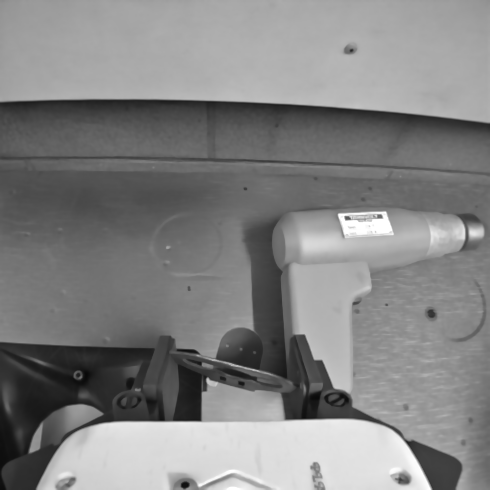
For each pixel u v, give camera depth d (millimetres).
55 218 384
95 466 84
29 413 215
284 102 315
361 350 340
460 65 276
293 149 419
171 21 246
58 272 355
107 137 394
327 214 331
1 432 207
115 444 91
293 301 303
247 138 402
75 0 227
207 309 350
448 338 351
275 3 236
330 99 312
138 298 350
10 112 353
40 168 434
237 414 307
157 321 341
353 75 289
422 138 402
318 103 316
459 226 362
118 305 345
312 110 367
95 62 272
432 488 98
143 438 94
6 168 431
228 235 389
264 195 416
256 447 91
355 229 323
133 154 420
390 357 339
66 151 410
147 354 239
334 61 278
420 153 424
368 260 330
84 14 237
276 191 420
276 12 242
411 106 317
